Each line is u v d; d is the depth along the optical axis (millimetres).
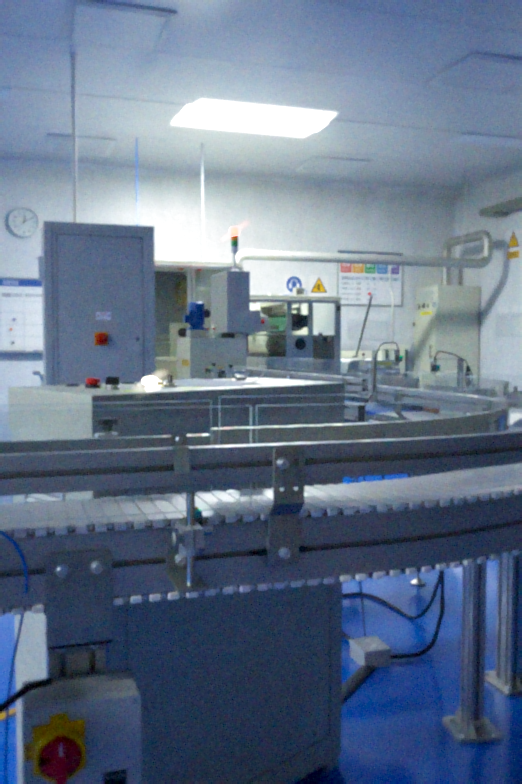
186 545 952
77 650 1055
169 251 8190
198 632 1609
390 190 8934
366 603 3254
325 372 3774
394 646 2784
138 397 1471
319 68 5142
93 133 6704
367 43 4720
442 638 2862
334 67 5124
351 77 5312
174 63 5055
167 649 1550
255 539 1074
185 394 1556
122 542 1017
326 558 1109
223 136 6794
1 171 7636
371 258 7659
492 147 7155
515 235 8167
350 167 7876
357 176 8367
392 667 2601
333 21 4403
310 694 1888
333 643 1946
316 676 1902
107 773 994
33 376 7836
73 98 4910
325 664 1927
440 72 5214
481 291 8788
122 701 996
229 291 5322
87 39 4620
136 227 4912
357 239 8844
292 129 6575
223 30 4530
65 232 4785
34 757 940
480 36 4612
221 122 6374
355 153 7381
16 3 4178
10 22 4422
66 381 4836
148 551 1029
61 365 4822
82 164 7828
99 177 7928
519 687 2416
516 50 4828
